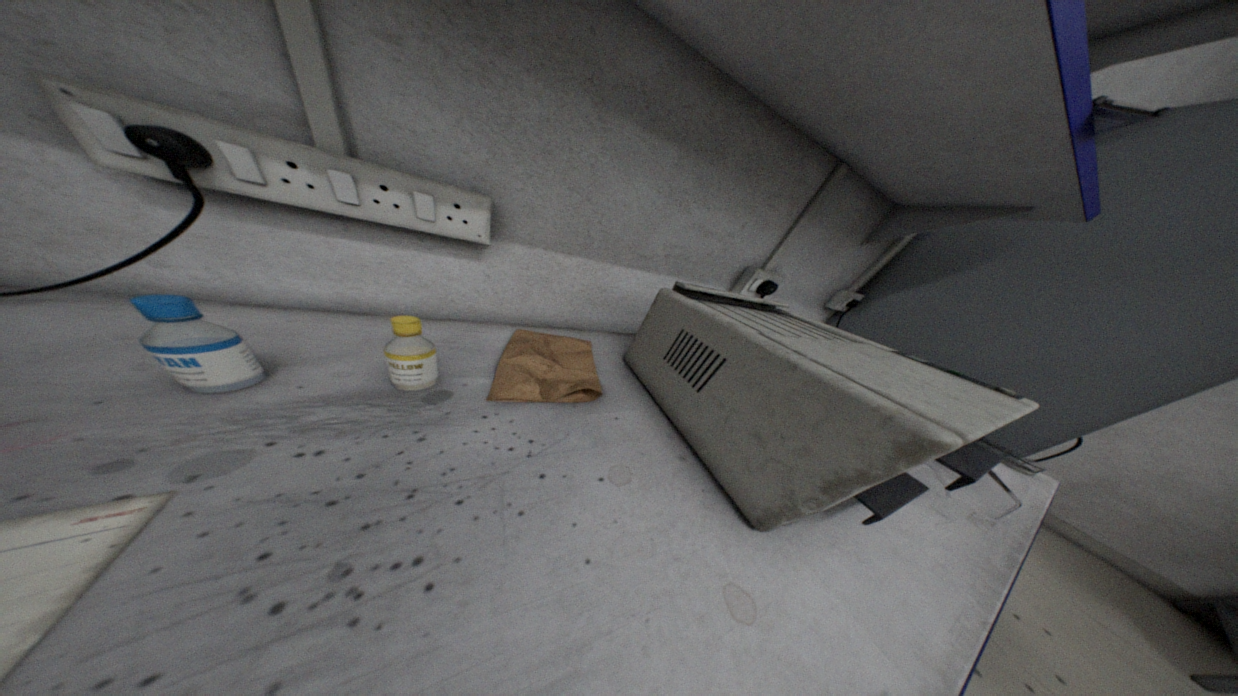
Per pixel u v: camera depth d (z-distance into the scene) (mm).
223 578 139
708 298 455
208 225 308
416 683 125
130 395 214
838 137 438
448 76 288
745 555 220
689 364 329
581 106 339
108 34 216
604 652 149
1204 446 1065
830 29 262
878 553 254
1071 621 900
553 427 299
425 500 197
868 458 170
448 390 311
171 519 155
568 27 290
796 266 692
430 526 183
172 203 288
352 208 315
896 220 657
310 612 136
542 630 151
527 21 279
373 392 280
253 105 261
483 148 337
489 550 179
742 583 200
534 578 171
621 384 424
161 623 122
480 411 294
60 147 244
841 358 260
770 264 639
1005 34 226
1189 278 456
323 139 283
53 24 207
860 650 180
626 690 138
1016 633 816
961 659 190
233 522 160
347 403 259
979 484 416
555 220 425
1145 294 486
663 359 380
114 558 136
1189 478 1083
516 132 337
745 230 559
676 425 343
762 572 211
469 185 359
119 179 267
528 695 129
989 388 306
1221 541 1029
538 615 156
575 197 411
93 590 126
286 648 125
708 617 175
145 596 128
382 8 247
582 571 181
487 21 271
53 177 254
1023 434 586
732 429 265
